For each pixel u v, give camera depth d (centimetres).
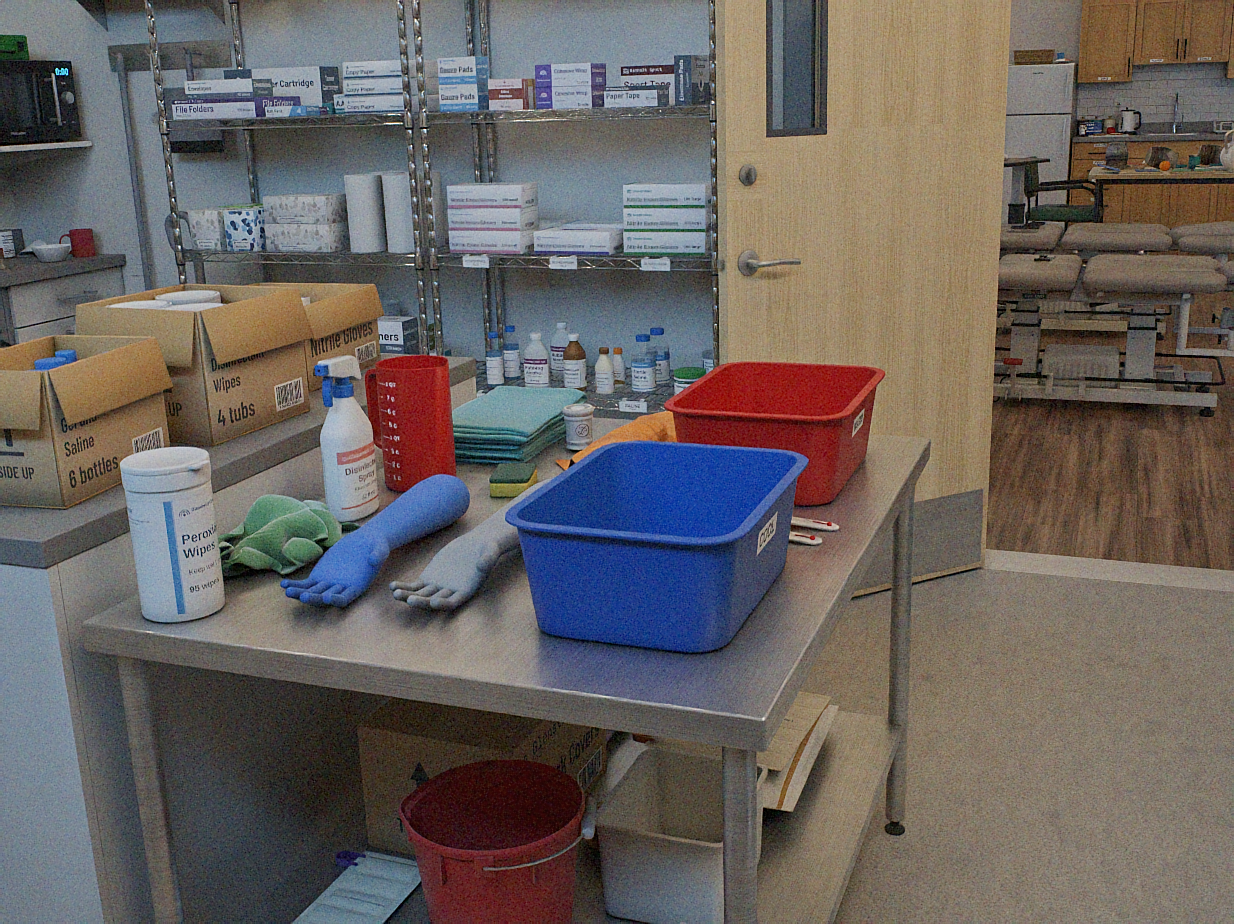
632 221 371.5
